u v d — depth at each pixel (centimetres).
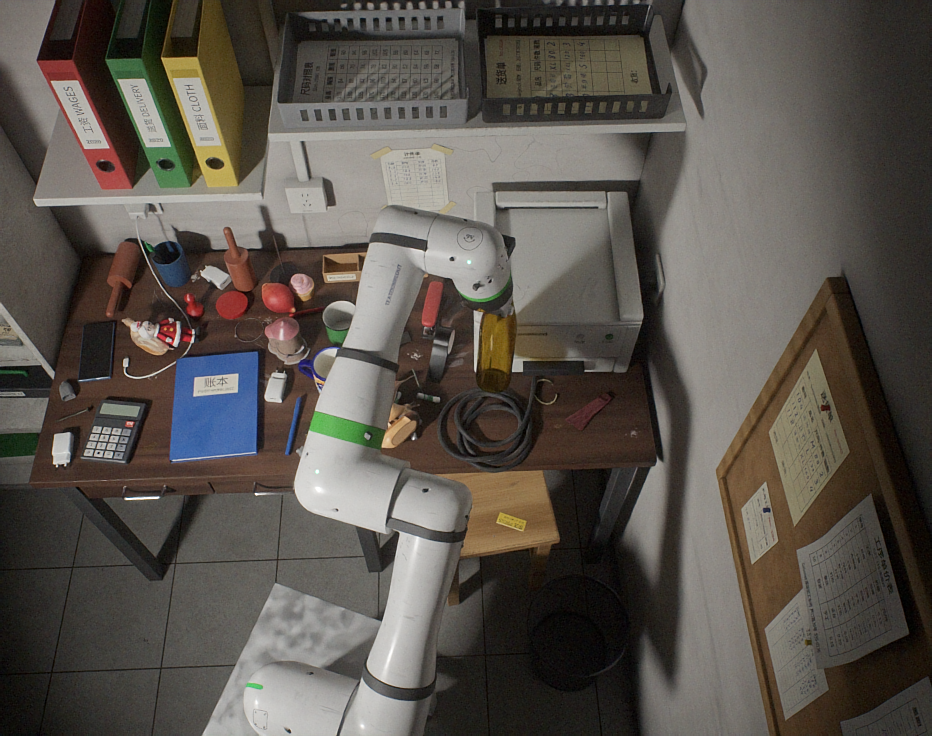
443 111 156.9
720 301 153.4
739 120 140.7
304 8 168.1
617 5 164.2
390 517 140.8
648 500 214.9
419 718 145.7
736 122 142.2
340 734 145.3
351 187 210.3
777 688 127.6
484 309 158.5
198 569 258.7
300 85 160.2
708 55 155.8
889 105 93.7
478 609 253.1
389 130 155.2
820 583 108.2
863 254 100.5
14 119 188.2
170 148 159.1
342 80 161.0
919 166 88.2
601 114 155.2
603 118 156.1
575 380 206.3
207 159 161.6
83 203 167.4
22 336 197.4
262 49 175.6
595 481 274.3
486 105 152.1
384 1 167.5
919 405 89.6
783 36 121.8
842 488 104.2
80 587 255.6
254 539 263.6
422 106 151.7
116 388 204.4
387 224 147.3
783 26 121.7
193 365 205.9
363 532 230.7
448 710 238.6
